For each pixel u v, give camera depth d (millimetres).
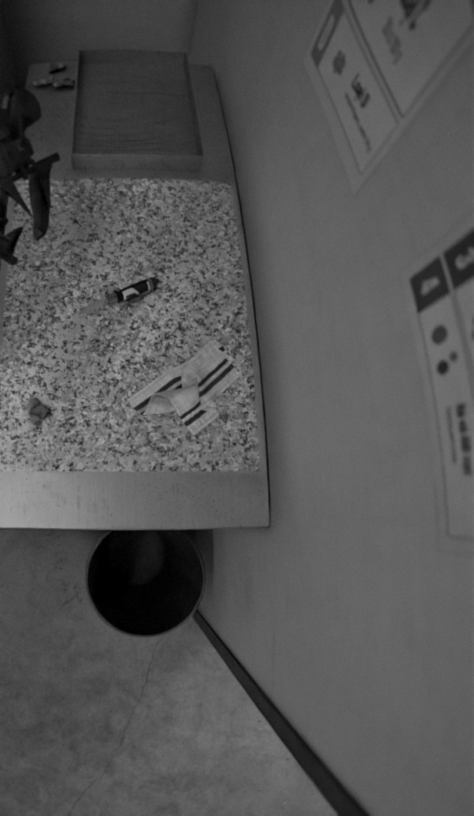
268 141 761
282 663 740
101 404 828
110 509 792
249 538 974
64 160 943
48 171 643
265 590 857
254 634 907
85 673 1517
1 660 1526
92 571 1233
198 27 1195
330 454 605
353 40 408
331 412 602
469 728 275
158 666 1520
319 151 565
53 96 991
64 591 1574
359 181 473
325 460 620
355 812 400
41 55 1428
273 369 830
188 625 1547
